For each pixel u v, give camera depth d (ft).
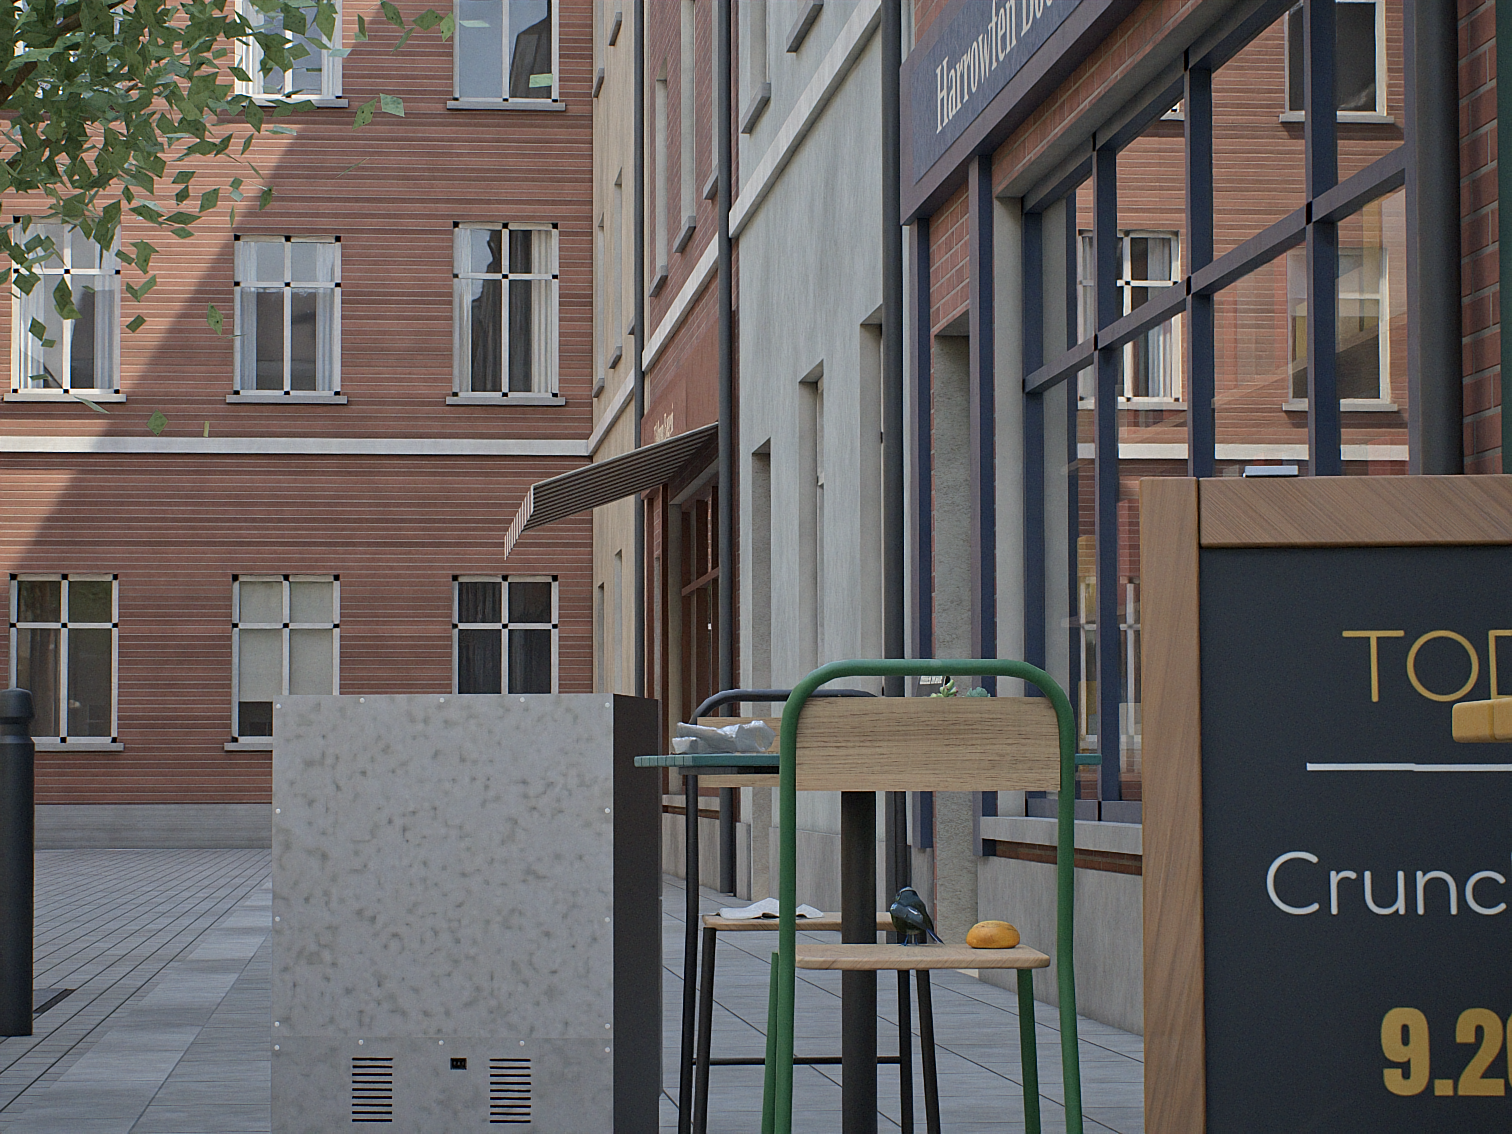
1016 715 15.535
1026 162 38.046
